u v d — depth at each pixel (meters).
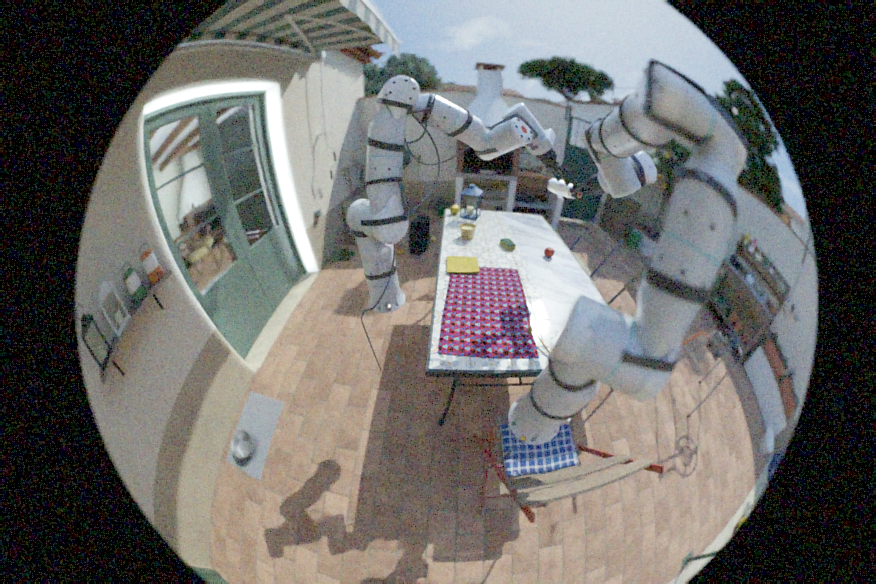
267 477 0.804
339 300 2.032
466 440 1.144
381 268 0.762
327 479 0.899
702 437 0.780
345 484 0.896
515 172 2.816
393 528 0.736
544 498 0.340
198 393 0.752
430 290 2.152
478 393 1.377
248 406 1.133
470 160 3.149
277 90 1.013
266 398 1.214
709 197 0.116
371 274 0.776
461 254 1.226
